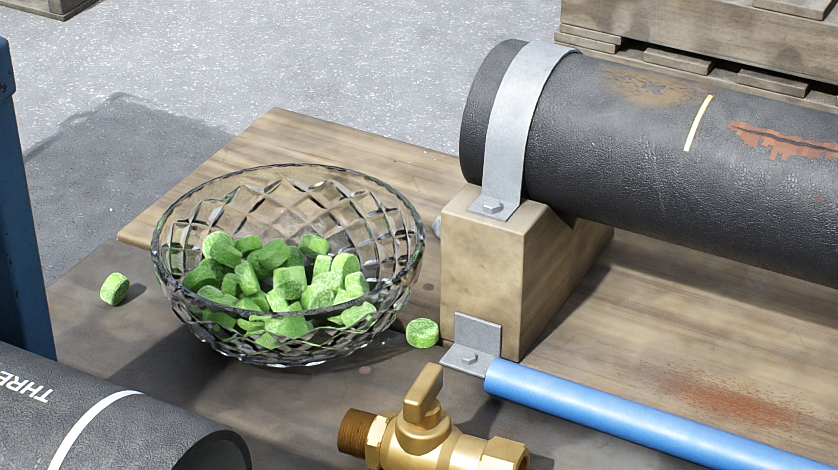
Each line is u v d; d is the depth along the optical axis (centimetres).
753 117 108.9
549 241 118.8
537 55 116.0
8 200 97.7
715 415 115.0
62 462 84.1
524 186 116.3
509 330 118.6
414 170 143.9
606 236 132.3
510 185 115.7
